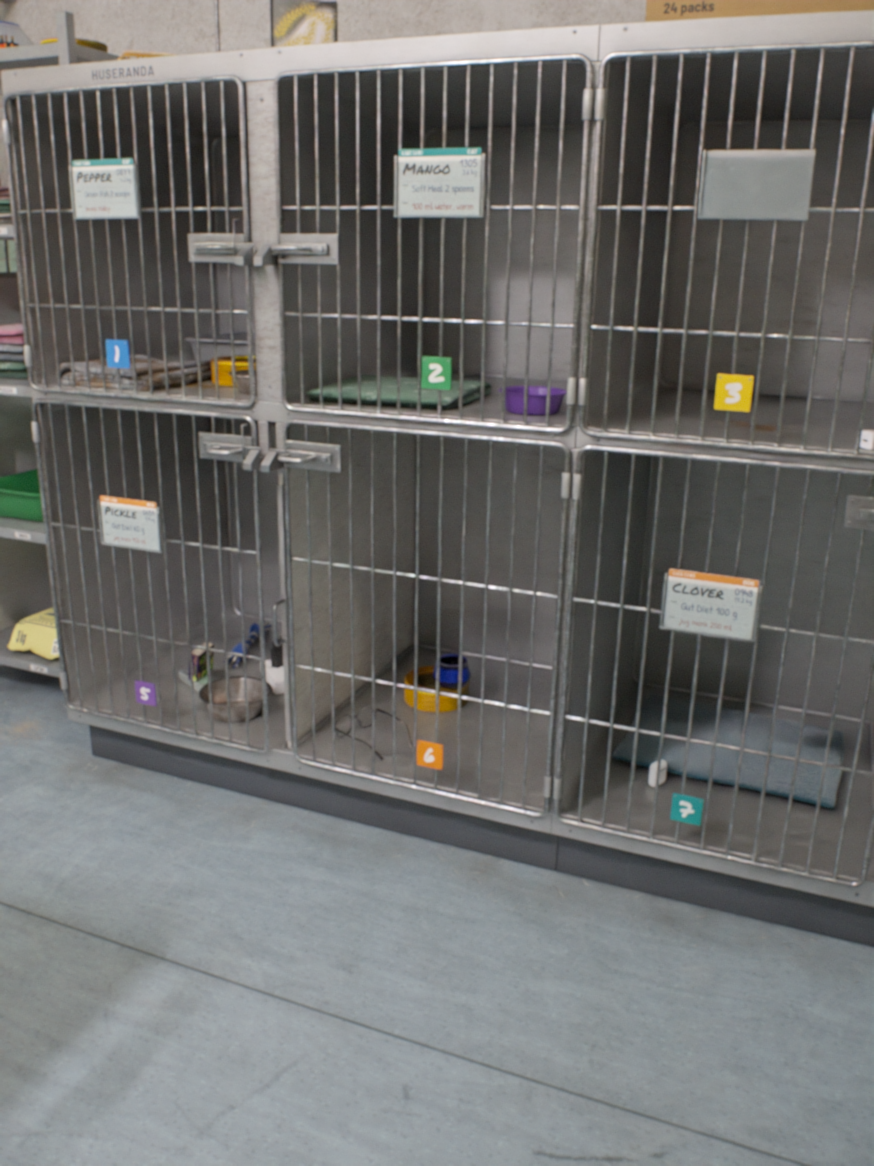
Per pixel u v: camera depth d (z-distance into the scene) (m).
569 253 2.263
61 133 2.046
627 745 2.138
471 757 2.117
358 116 1.637
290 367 1.897
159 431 2.496
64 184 2.075
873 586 2.219
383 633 2.521
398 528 2.519
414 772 1.982
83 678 2.353
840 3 1.527
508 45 1.524
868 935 1.792
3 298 2.754
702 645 2.414
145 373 2.070
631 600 2.343
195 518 2.694
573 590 1.749
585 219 1.557
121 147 2.220
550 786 1.868
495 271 2.341
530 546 2.512
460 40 1.549
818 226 2.050
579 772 2.021
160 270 1.871
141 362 2.264
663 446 1.614
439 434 1.746
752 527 2.285
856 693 2.303
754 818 1.899
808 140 2.010
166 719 2.259
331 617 1.950
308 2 2.023
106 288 2.242
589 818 1.879
